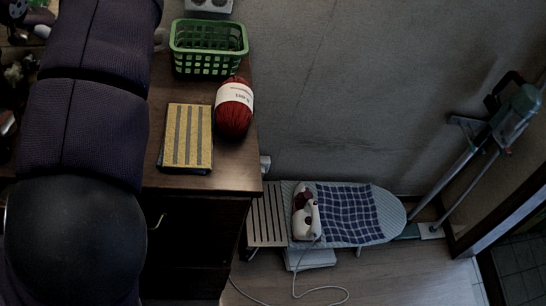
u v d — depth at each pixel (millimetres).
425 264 1652
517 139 1343
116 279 207
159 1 273
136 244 224
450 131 1429
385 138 1415
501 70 1162
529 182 1254
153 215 737
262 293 1403
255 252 1417
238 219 786
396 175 1650
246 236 1327
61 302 190
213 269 951
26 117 204
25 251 177
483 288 1624
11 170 599
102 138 211
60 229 184
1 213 579
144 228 243
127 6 241
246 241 1316
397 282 1560
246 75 927
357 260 1592
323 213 1457
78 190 202
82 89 205
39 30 582
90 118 206
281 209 1430
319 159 1476
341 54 1063
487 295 1600
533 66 1152
